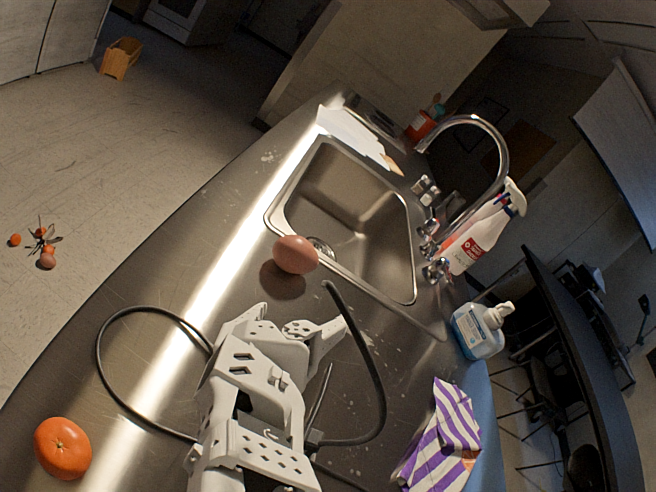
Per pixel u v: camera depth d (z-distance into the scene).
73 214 1.305
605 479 0.854
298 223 0.989
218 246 0.472
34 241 1.095
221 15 3.704
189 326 0.352
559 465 2.176
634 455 1.109
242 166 0.655
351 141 1.205
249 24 5.817
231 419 0.134
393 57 2.492
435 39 2.341
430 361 0.580
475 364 0.668
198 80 3.062
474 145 4.525
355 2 2.292
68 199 1.332
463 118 0.762
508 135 3.771
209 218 0.499
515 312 3.430
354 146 1.183
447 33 2.292
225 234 0.497
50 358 0.237
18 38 1.256
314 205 1.117
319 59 2.606
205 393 0.162
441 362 0.598
